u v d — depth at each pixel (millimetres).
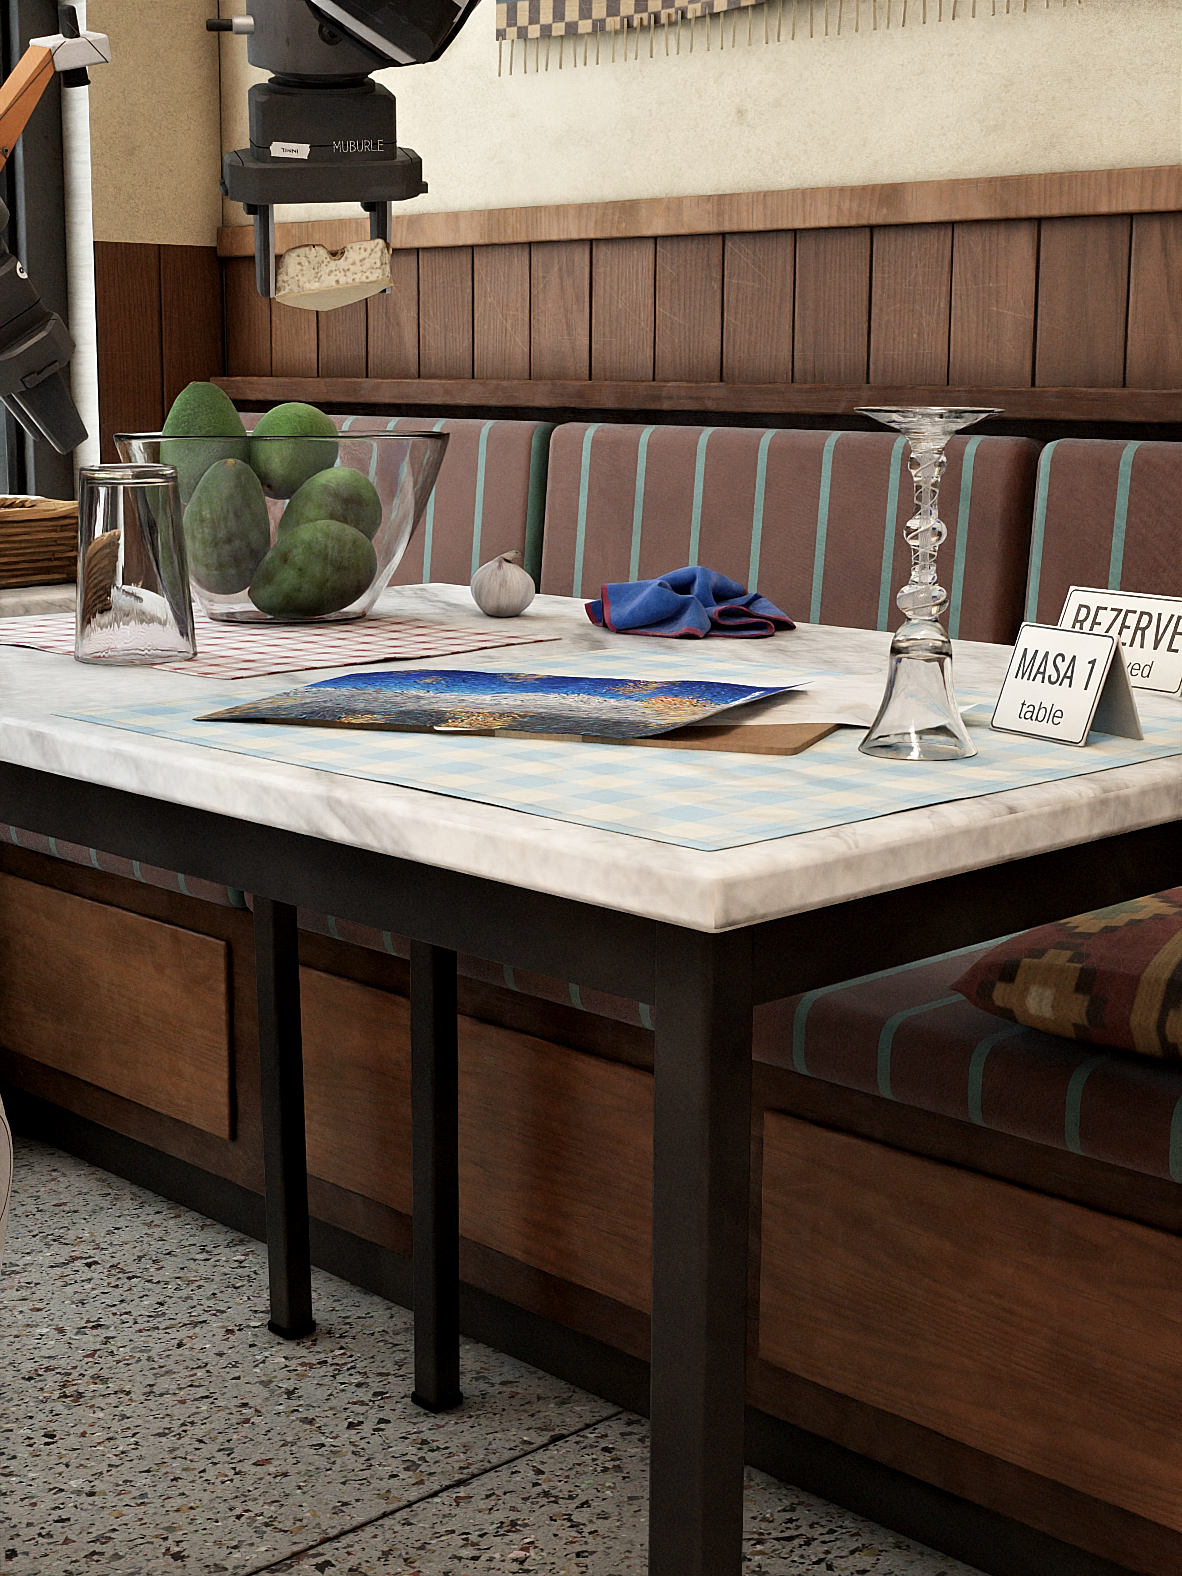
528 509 2565
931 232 2224
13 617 1745
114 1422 2075
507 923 1049
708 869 887
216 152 3018
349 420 2791
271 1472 1984
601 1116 2010
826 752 1146
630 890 914
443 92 2699
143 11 2912
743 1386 1003
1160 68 2025
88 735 1197
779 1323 1886
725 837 941
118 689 1363
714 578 1689
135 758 1161
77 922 2604
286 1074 2208
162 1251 2477
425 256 2759
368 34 1096
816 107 2305
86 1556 1841
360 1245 2373
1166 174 2019
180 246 2999
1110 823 1070
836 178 2299
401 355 2814
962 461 2136
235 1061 2424
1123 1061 1634
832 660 1518
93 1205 2611
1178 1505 1625
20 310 1346
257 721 1239
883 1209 1789
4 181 2908
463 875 1068
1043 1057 1650
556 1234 2074
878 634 1668
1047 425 2126
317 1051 2302
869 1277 1809
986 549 2121
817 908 930
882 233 2266
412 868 1094
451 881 1074
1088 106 2082
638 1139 1980
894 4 2221
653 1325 999
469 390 2636
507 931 1050
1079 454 2047
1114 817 1072
